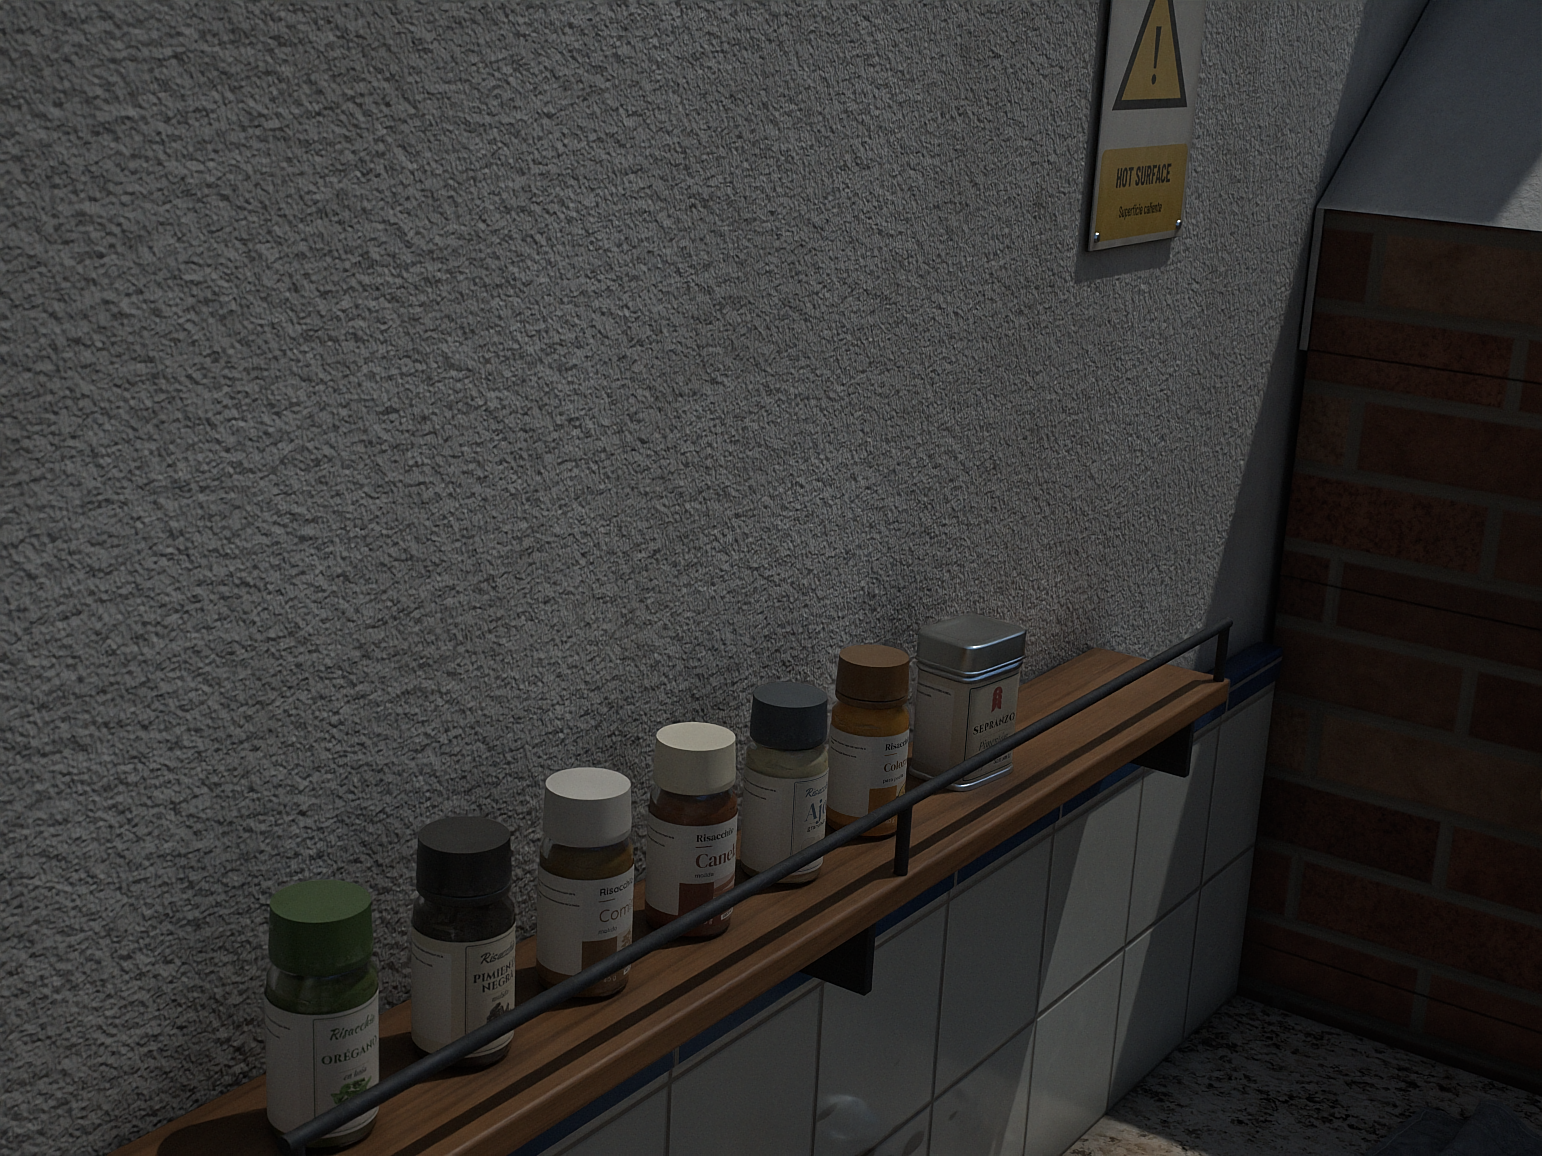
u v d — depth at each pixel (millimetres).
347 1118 760
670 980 966
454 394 888
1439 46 1779
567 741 1004
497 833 869
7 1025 757
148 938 806
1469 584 1684
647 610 1037
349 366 833
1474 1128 1620
